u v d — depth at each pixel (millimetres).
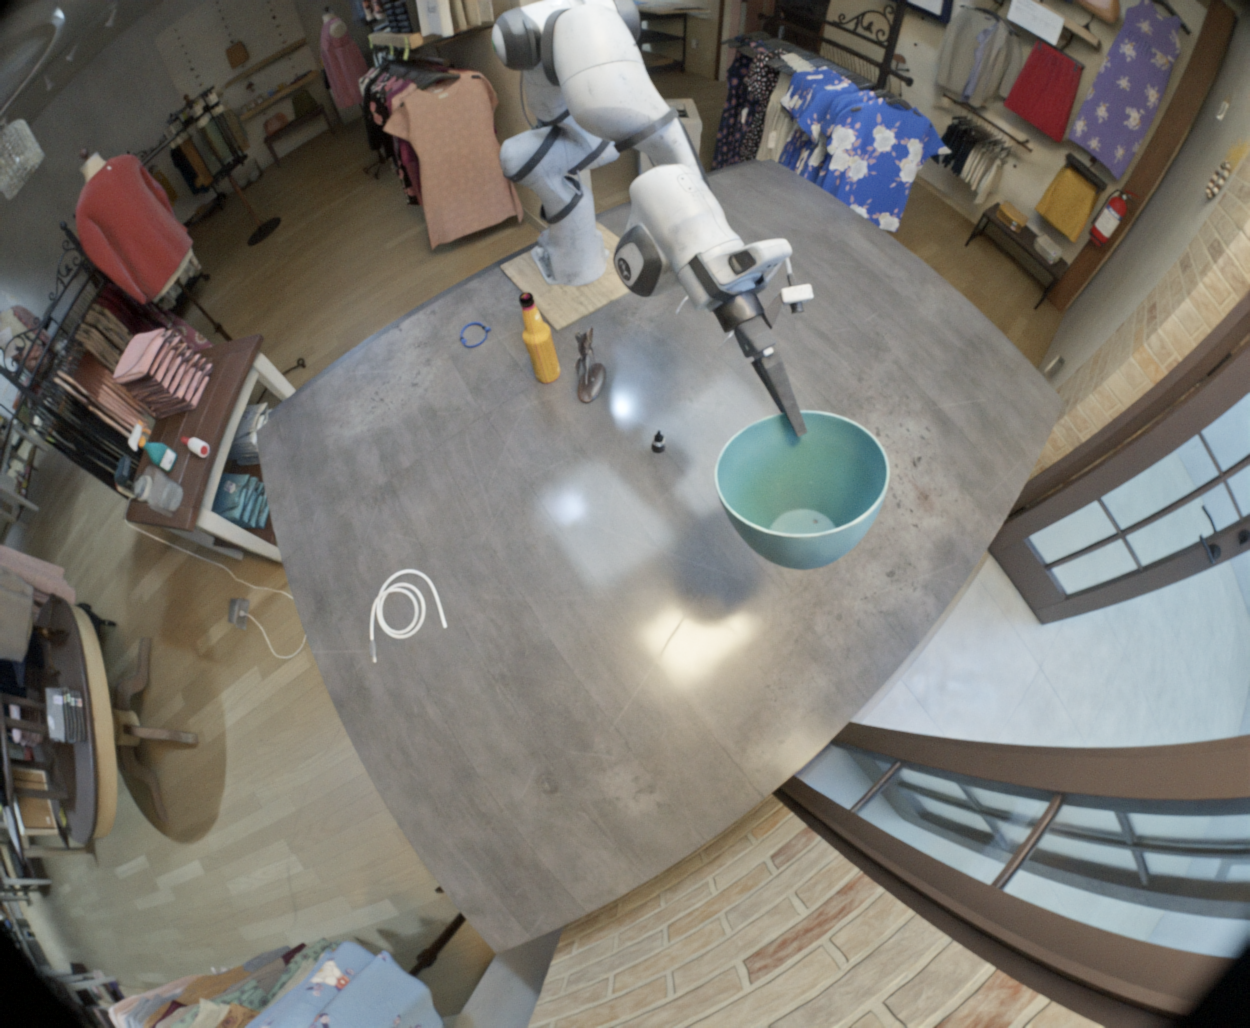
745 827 697
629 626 714
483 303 1035
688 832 563
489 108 1684
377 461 856
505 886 517
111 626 1374
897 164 1374
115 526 1707
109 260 762
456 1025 480
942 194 2768
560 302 1010
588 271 1011
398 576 753
